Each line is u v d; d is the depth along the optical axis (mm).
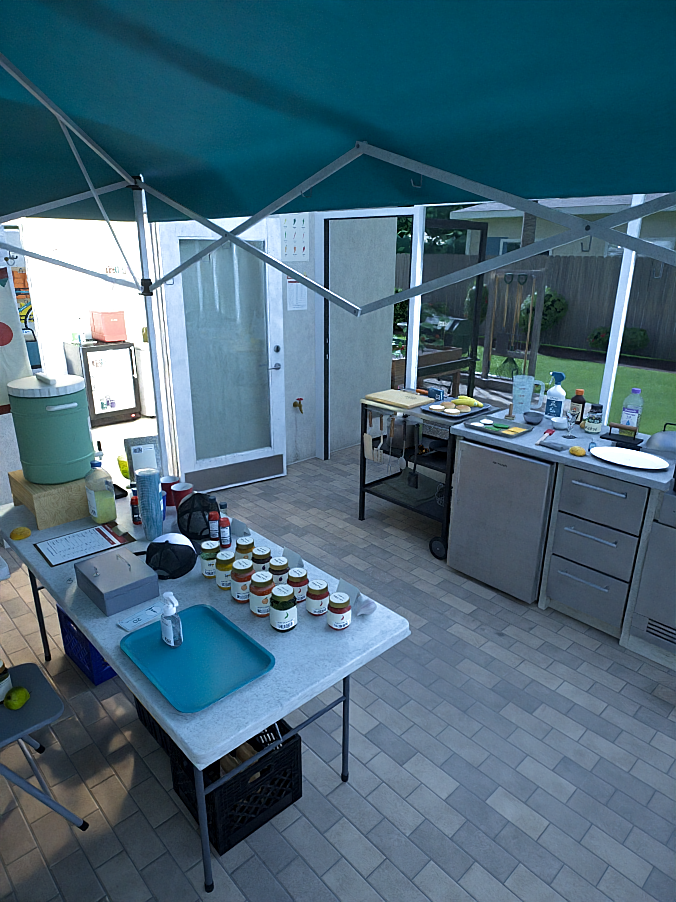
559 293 11787
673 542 2561
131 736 2312
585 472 2785
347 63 1296
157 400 3026
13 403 2318
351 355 5463
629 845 1907
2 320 2455
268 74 1472
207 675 1573
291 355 4968
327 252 4789
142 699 1516
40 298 6037
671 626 2652
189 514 2304
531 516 3008
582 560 2901
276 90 1542
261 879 1791
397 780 2132
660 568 2629
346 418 5631
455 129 1521
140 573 1904
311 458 5434
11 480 2535
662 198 1170
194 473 4498
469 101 1407
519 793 2086
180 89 1637
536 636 2943
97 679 2563
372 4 1059
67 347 6199
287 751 1938
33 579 2582
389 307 5656
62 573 2064
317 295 4955
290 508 4374
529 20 1008
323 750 2257
